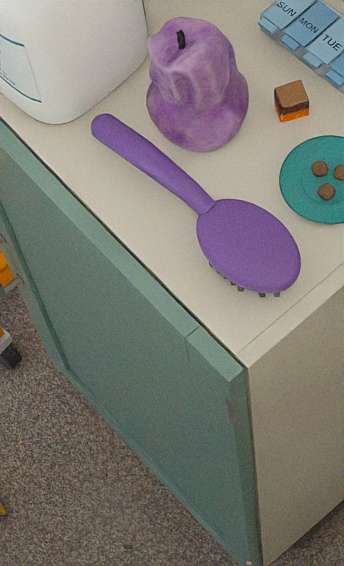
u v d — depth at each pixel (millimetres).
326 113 1127
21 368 1892
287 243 1019
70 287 1352
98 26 1089
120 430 1703
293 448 1263
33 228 1315
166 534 1703
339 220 1052
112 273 1092
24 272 1511
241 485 1230
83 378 1726
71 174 1126
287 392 1112
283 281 1001
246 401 1053
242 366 1004
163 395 1301
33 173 1134
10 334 1930
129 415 1592
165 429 1430
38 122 1164
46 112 1138
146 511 1728
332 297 1023
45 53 1066
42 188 1123
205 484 1451
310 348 1073
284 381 1084
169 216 1086
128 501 1741
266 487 1298
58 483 1772
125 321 1217
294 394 1132
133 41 1146
